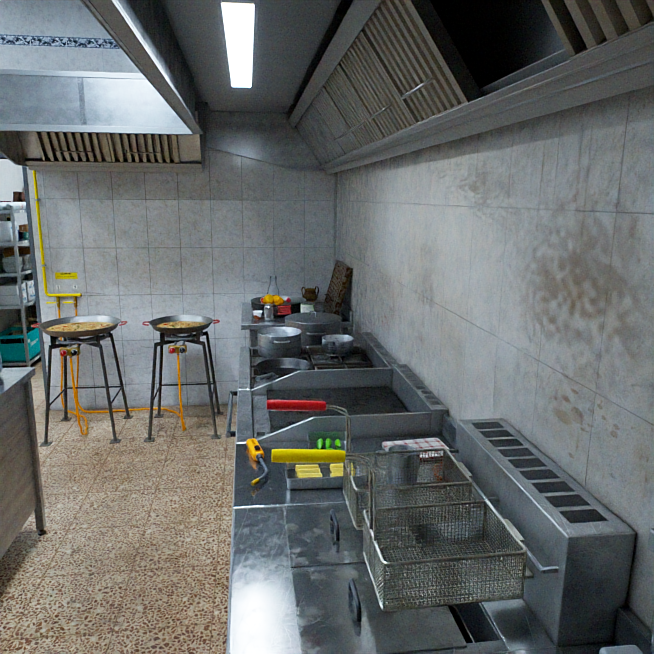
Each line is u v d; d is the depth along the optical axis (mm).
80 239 4571
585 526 1132
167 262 4694
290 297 4622
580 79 1091
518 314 1592
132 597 2585
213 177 4597
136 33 1415
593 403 1252
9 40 4212
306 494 1727
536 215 1482
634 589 1129
